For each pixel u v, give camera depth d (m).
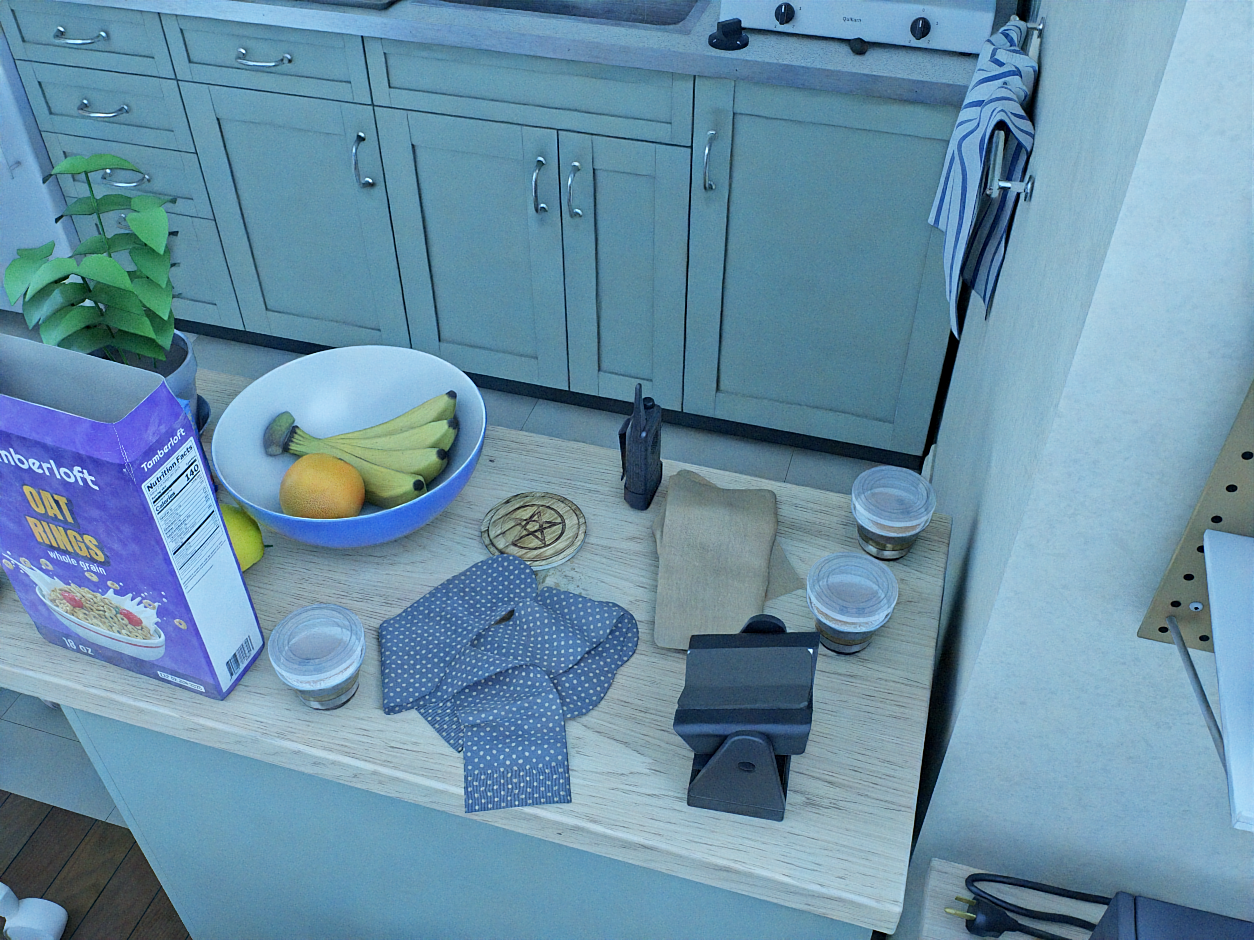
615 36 1.980
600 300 2.370
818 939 1.067
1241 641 0.618
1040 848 0.975
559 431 2.601
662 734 0.915
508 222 2.309
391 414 1.154
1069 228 0.802
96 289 1.021
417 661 0.958
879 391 2.315
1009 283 1.249
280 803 1.213
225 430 1.057
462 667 0.948
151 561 0.830
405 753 0.902
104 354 1.156
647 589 1.030
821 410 2.384
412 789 0.895
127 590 0.871
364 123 2.244
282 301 2.636
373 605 1.017
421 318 2.535
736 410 2.446
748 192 2.109
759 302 2.259
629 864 1.078
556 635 0.972
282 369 1.113
